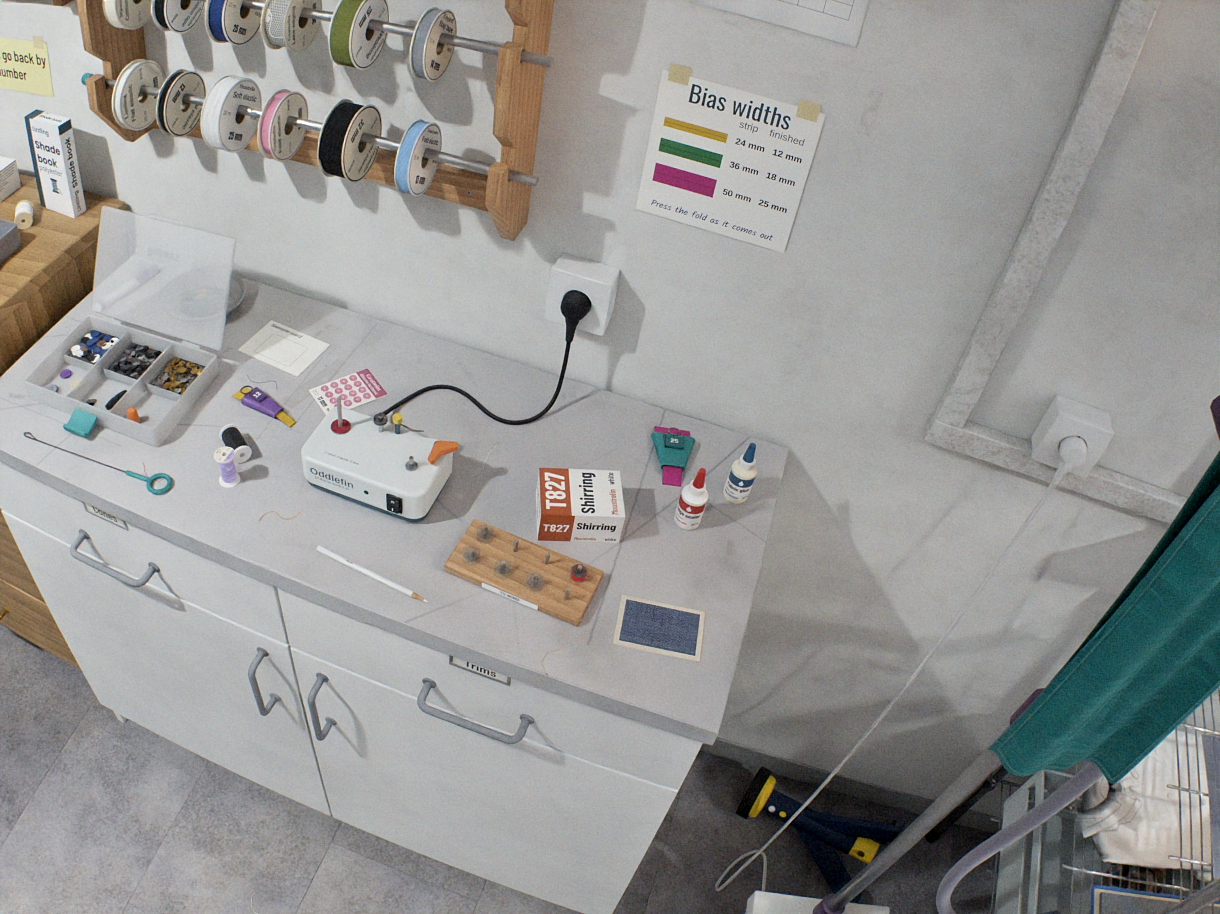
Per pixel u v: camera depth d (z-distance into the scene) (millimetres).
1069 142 894
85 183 1390
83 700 1752
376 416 1123
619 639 1039
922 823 1171
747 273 1157
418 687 1133
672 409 1339
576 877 1420
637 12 977
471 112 1120
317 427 1128
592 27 1003
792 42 949
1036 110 908
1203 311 982
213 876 1553
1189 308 987
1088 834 1249
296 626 1131
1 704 1694
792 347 1208
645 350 1284
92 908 1442
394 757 1306
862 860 1698
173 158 1302
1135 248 966
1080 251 994
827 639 1571
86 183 1389
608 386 1346
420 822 1459
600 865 1354
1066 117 901
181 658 1334
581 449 1248
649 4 967
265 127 1069
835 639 1565
